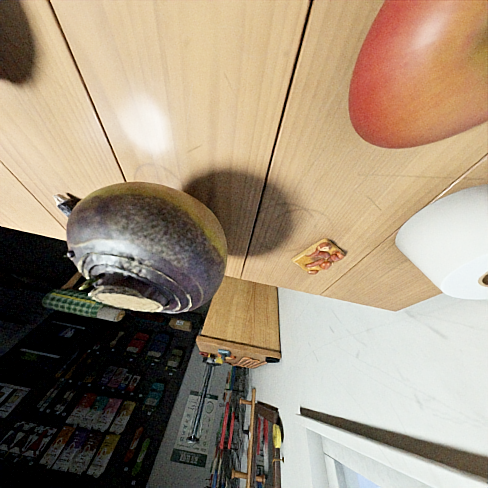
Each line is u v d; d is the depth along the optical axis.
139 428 1.878
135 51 0.092
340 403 0.359
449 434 0.191
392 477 0.270
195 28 0.083
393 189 0.126
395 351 0.270
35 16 0.088
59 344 2.430
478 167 0.108
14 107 0.123
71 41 0.093
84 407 1.885
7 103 0.122
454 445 0.185
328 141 0.109
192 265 0.085
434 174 0.114
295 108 0.099
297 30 0.079
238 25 0.080
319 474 0.402
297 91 0.094
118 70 0.099
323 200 0.141
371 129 0.069
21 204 0.207
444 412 0.199
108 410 1.890
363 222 0.151
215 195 0.153
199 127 0.114
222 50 0.087
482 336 0.183
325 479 0.398
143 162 0.140
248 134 0.113
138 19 0.083
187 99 0.104
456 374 0.196
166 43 0.088
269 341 0.801
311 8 0.075
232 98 0.100
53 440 1.782
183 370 2.434
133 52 0.092
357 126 0.076
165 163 0.137
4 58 0.103
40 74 0.106
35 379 2.110
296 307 0.710
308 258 0.189
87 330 2.417
